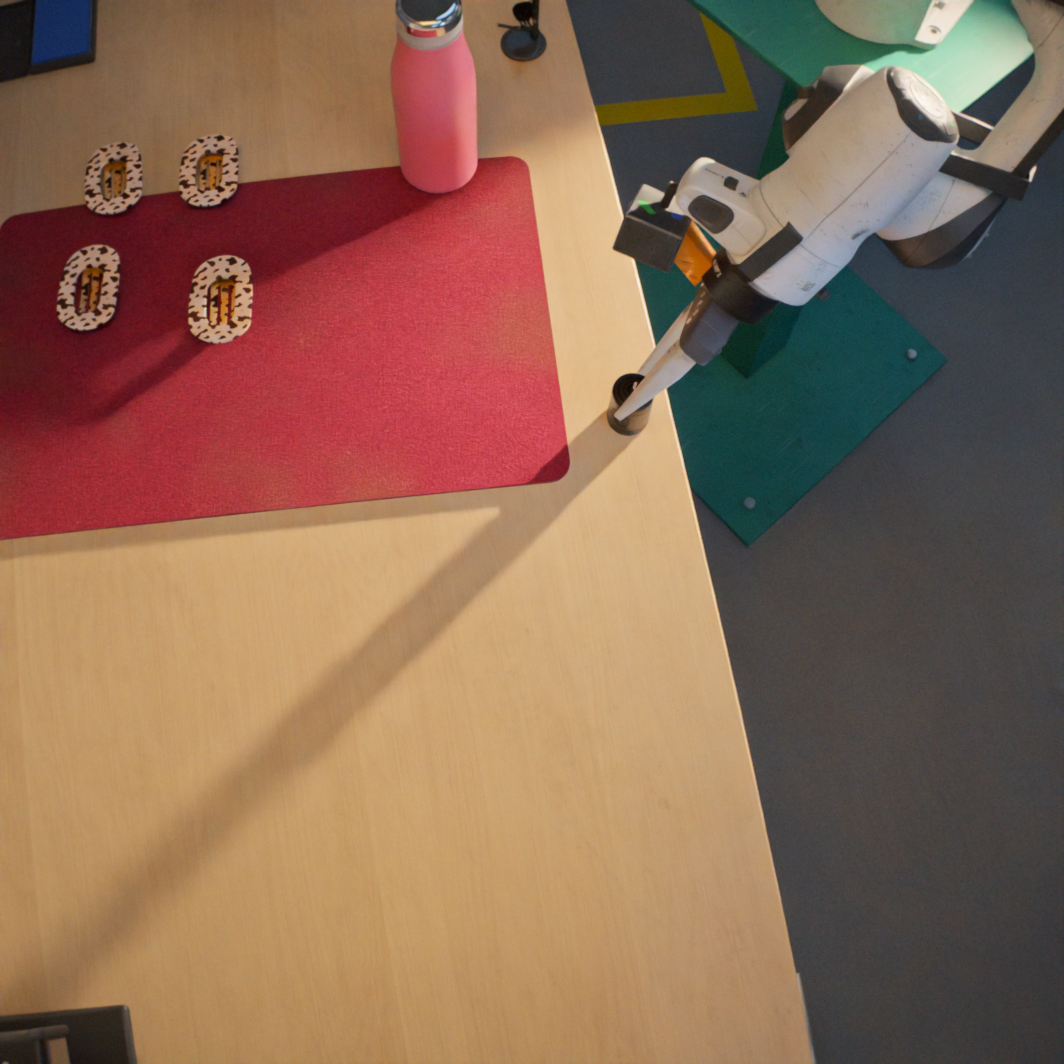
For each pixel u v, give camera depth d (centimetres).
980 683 188.3
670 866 90.5
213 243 107.3
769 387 203.5
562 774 92.7
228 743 92.5
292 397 102.3
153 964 86.5
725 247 86.1
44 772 91.1
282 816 90.8
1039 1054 168.3
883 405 203.1
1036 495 199.8
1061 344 210.3
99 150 109.1
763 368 204.7
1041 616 192.5
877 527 196.8
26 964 85.9
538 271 107.2
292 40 116.3
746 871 90.5
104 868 88.8
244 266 104.5
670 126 223.1
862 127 78.3
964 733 185.5
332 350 103.9
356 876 89.5
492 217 109.0
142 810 90.5
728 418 201.2
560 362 104.6
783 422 201.3
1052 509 199.1
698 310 90.5
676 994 87.2
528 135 112.8
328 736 93.0
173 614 95.9
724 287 89.0
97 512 98.2
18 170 110.3
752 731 184.8
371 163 111.2
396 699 94.2
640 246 88.3
